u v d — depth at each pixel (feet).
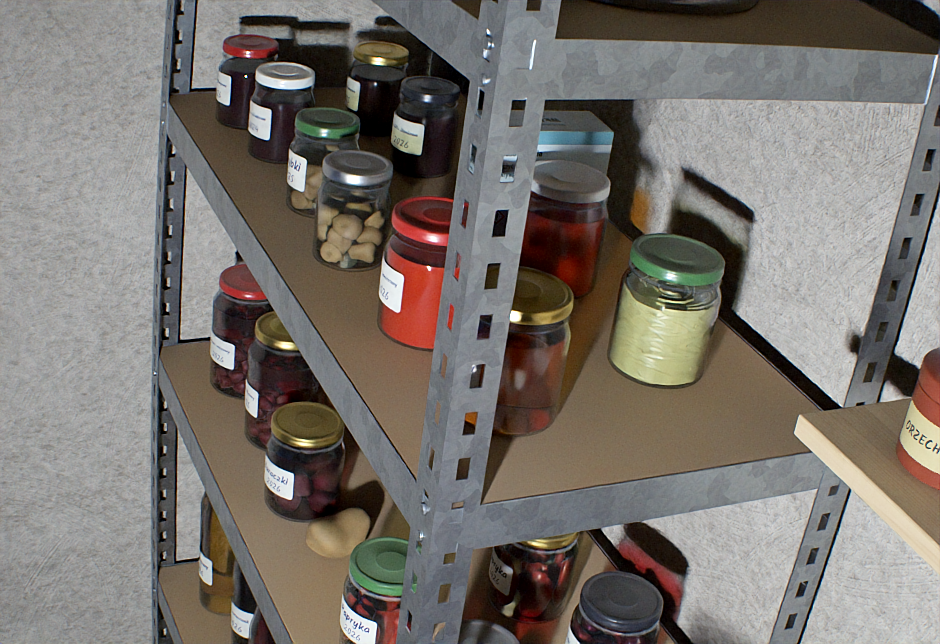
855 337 3.968
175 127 5.356
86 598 6.749
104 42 5.370
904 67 3.204
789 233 4.200
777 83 3.069
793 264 4.199
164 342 6.130
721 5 3.148
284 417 5.092
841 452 3.227
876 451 3.252
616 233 4.884
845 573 4.111
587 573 5.136
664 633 4.889
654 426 3.782
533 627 4.825
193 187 5.882
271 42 5.236
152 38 5.452
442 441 3.202
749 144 4.331
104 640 6.933
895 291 3.652
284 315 4.238
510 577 4.748
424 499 3.353
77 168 5.602
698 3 3.110
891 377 3.840
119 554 6.700
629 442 3.693
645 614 4.388
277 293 4.283
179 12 5.444
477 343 3.086
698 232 4.650
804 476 3.812
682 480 3.604
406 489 3.454
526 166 2.900
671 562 5.021
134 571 6.792
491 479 3.454
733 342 4.283
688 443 3.729
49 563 6.547
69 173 5.597
